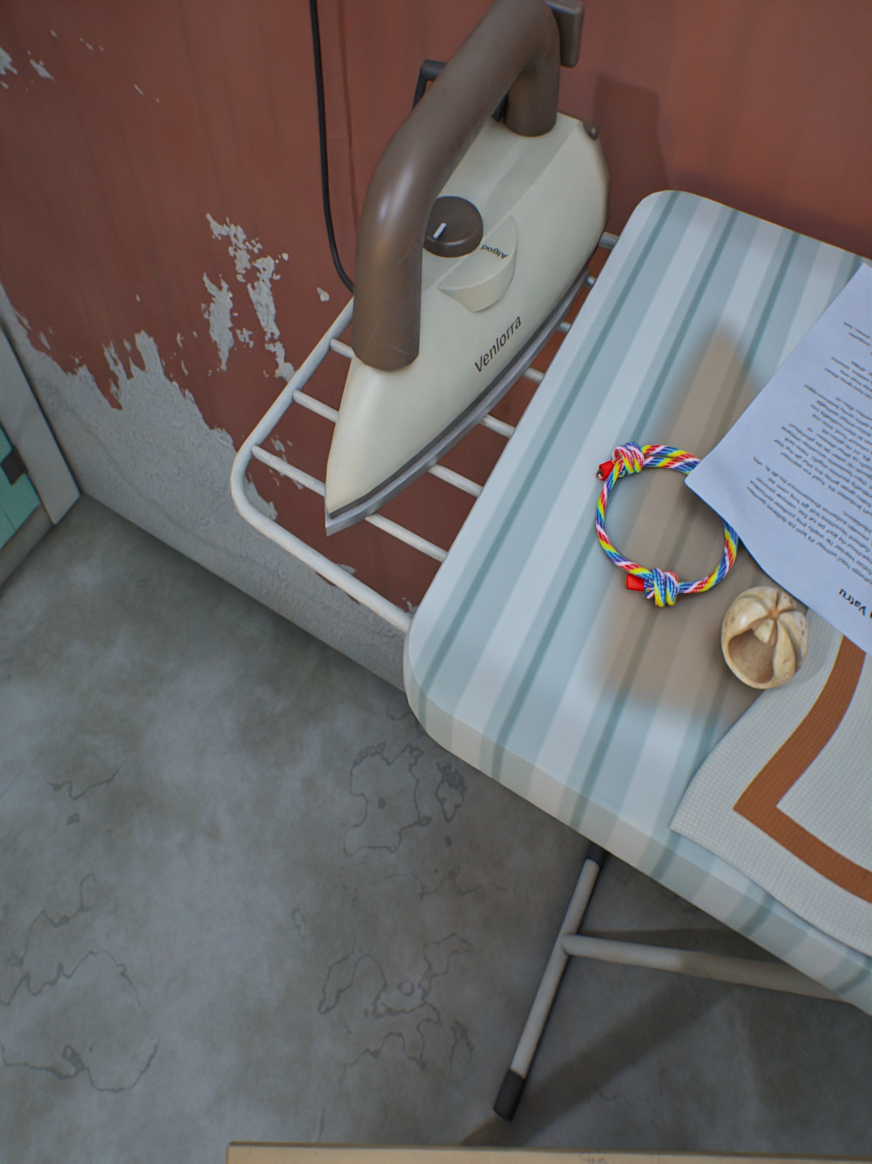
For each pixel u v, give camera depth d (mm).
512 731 343
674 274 483
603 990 1106
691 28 490
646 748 339
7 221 1050
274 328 894
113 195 896
